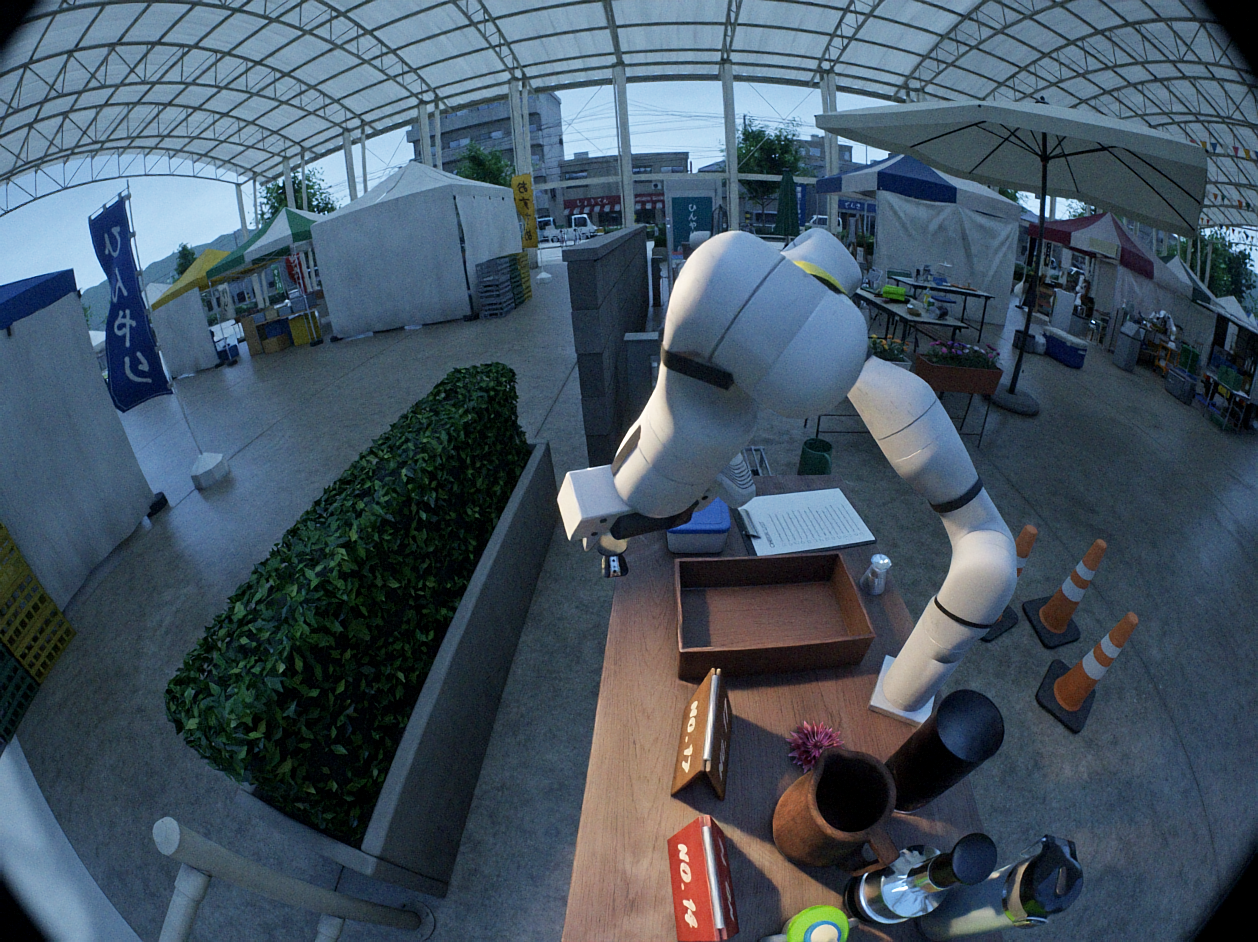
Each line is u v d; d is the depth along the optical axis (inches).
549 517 80.40
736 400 10.42
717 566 31.83
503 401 65.89
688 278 7.71
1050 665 42.39
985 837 8.23
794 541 36.81
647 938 13.04
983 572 15.31
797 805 14.57
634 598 33.18
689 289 7.70
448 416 56.27
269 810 23.59
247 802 23.51
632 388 92.49
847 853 13.16
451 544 50.91
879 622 28.37
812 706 23.72
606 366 77.96
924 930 9.60
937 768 13.78
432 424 50.47
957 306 229.68
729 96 376.06
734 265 7.21
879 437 17.60
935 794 14.56
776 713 23.74
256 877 12.69
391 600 37.79
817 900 13.46
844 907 12.71
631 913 14.30
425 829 30.23
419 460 44.21
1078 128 38.73
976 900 7.82
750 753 21.71
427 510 45.61
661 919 13.92
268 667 21.91
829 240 14.68
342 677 29.29
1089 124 35.66
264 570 29.32
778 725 23.00
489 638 51.06
